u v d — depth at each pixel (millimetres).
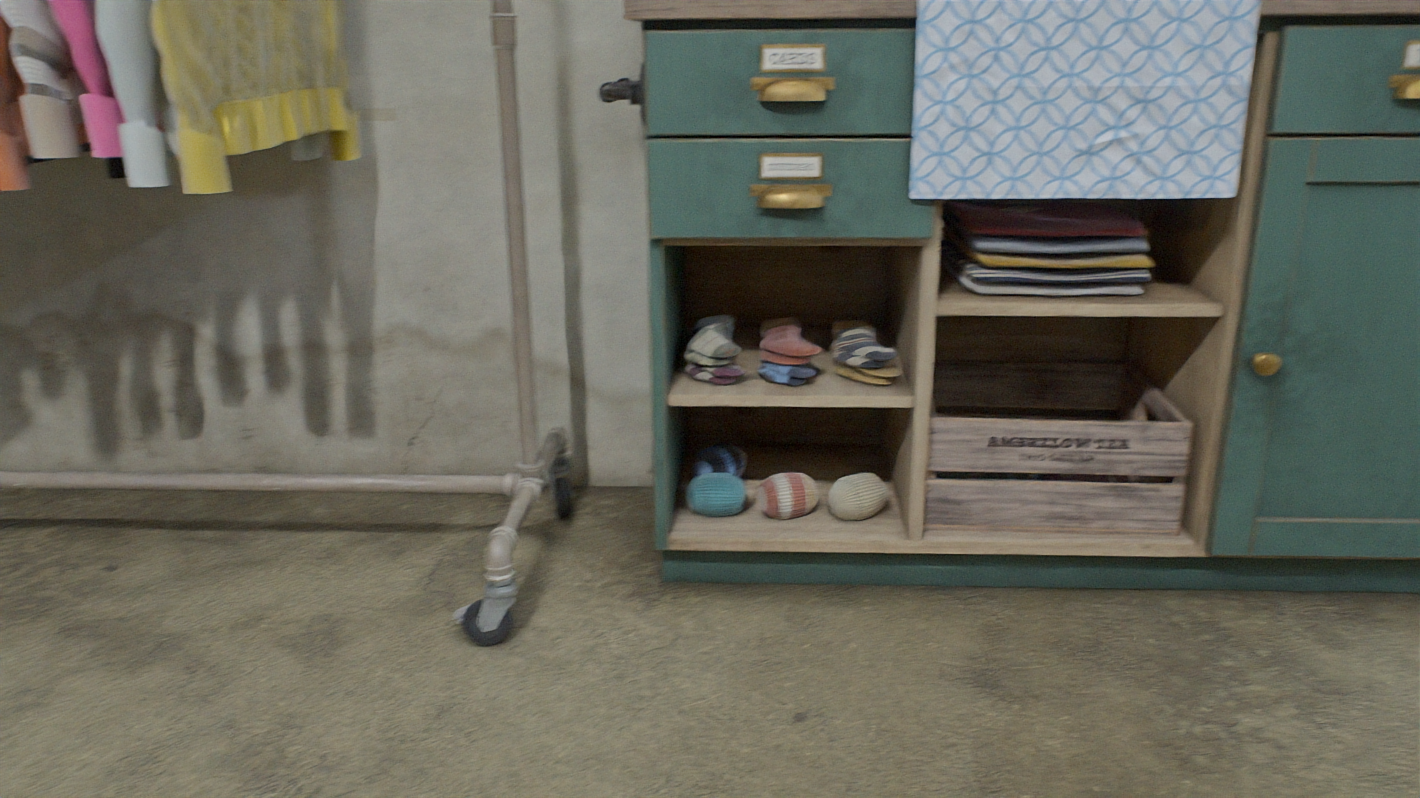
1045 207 1705
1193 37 1300
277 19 1434
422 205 1840
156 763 1225
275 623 1519
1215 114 1325
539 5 1735
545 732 1276
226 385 1953
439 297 1888
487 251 1860
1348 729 1272
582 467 1973
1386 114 1332
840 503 1600
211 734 1276
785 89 1332
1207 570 1585
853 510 1595
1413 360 1431
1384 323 1418
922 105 1338
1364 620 1510
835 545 1559
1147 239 1736
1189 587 1594
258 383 1950
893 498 1695
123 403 1972
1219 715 1300
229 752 1244
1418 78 1310
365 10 1748
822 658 1425
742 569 1615
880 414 1904
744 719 1298
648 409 1934
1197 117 1327
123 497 1945
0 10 1218
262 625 1514
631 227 1837
